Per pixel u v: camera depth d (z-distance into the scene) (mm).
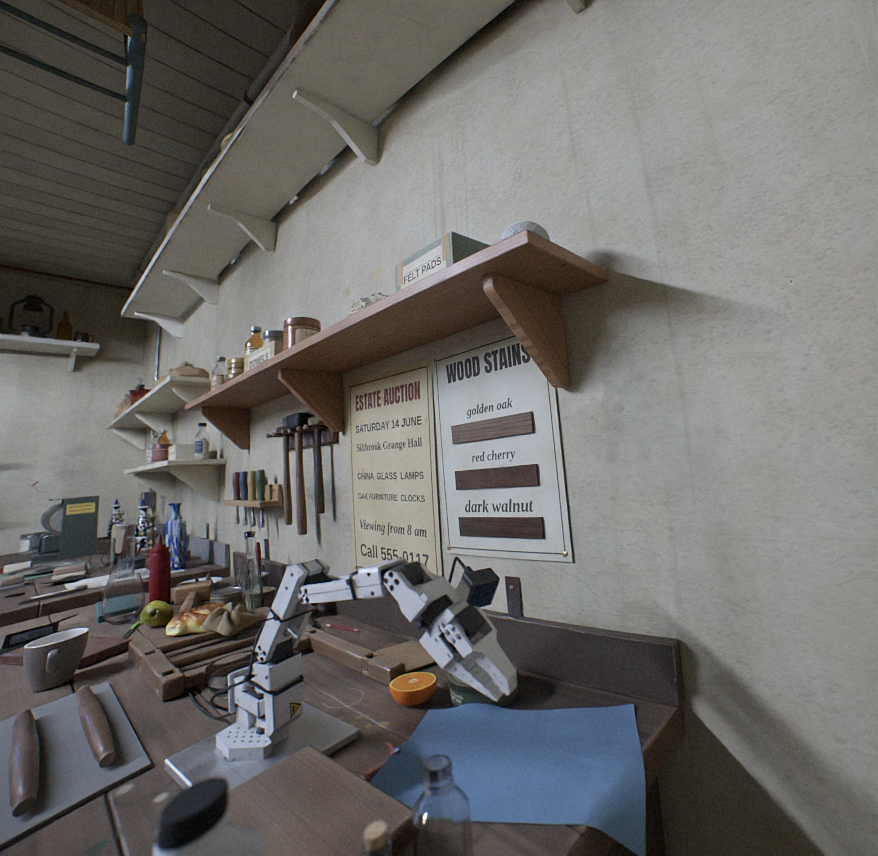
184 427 2259
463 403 907
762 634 543
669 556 631
